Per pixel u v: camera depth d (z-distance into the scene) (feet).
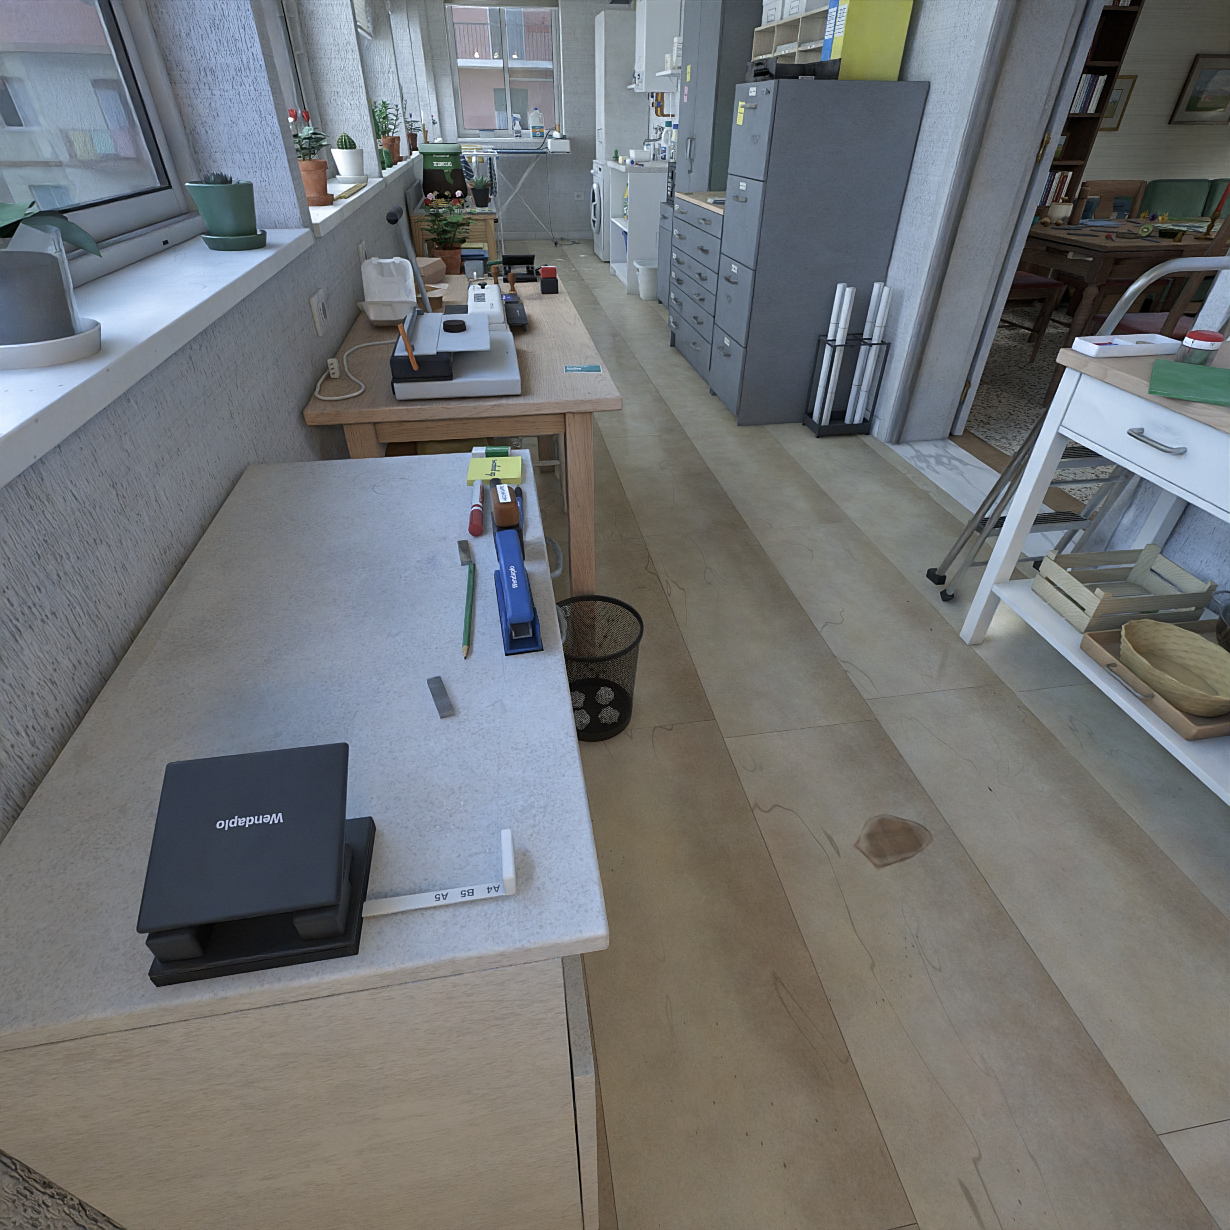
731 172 9.876
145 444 2.448
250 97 4.393
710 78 12.266
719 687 5.802
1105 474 9.391
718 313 11.012
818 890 4.281
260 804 1.387
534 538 2.748
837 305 9.629
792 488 8.960
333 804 1.397
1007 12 7.314
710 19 11.998
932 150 8.584
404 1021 1.490
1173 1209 3.053
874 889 4.290
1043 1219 3.018
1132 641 5.062
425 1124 1.843
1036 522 6.388
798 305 9.817
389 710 1.944
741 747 5.249
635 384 12.419
